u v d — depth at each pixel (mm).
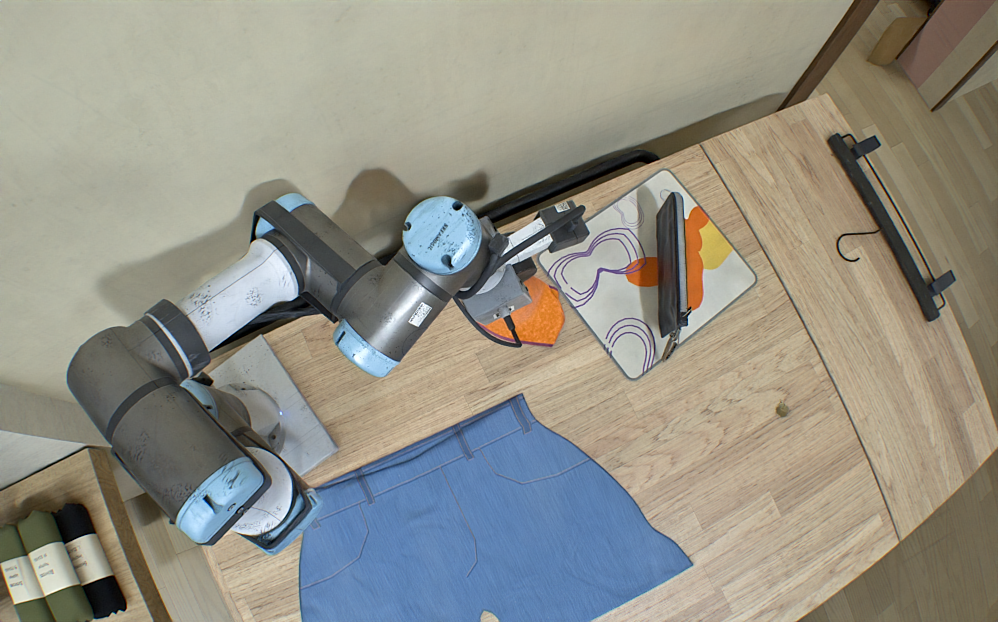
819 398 849
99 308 742
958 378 856
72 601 783
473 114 763
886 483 815
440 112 726
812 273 897
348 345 523
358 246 552
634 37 748
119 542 908
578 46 717
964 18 1593
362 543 792
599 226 909
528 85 755
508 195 1058
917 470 819
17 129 405
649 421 841
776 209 923
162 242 689
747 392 851
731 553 794
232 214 714
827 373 859
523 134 873
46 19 333
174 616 1555
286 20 477
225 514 407
